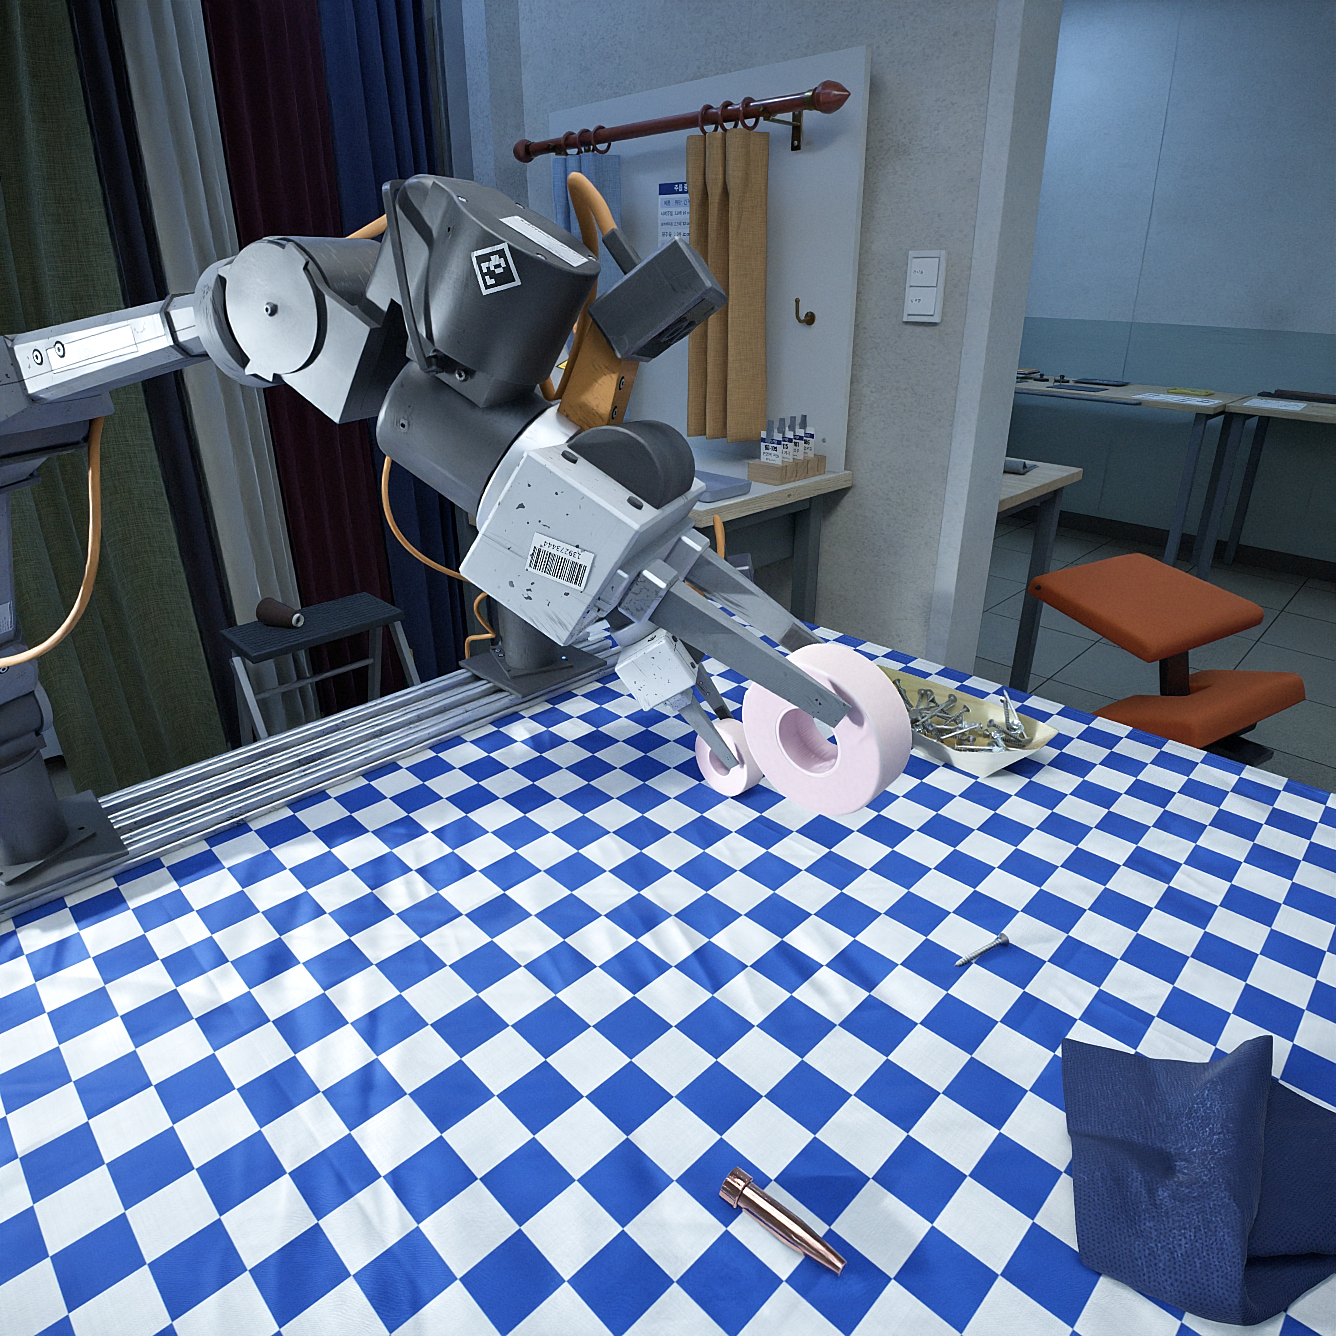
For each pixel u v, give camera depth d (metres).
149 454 1.888
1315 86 3.170
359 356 0.323
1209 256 3.626
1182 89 3.497
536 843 0.732
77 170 1.659
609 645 1.090
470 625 2.177
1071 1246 0.412
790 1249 0.416
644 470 0.303
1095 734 0.897
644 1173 0.455
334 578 2.264
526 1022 0.553
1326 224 3.291
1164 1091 0.486
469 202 0.289
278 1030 0.545
